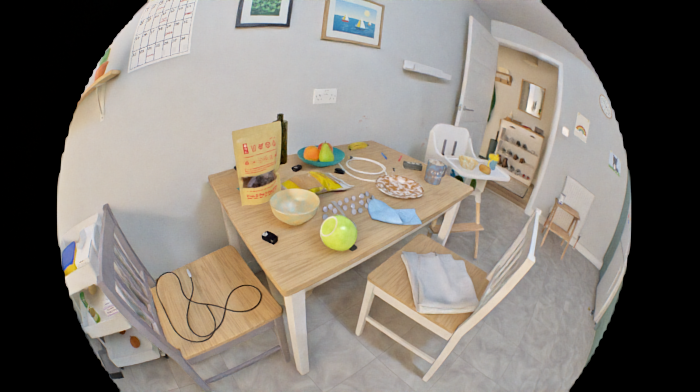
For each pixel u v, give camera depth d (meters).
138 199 0.819
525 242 0.658
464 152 1.731
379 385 0.962
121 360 0.565
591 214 1.704
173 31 0.564
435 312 0.818
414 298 0.884
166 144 0.822
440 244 1.179
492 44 1.919
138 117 0.667
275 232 0.709
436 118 2.035
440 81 1.820
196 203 1.052
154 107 0.703
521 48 1.790
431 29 1.442
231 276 0.888
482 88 2.172
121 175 0.710
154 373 0.732
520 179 3.480
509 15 1.433
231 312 0.752
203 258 0.940
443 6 1.370
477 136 2.594
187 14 0.553
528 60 2.169
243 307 0.780
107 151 0.608
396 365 1.061
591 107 1.287
